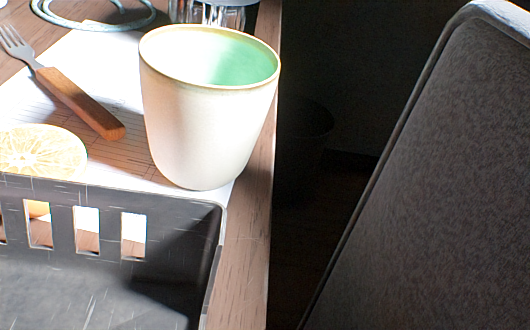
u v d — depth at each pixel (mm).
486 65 237
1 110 377
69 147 305
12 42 466
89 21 533
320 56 1433
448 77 260
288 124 1513
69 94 384
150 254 259
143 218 312
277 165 1354
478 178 234
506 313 215
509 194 217
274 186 1407
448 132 254
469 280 234
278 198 1436
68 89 390
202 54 352
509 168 219
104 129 351
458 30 261
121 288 263
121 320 248
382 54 1420
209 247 255
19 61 441
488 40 241
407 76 1459
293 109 1485
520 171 214
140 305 257
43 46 471
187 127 293
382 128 1572
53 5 551
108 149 362
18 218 245
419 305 266
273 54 324
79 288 258
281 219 1414
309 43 1410
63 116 385
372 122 1560
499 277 219
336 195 1548
